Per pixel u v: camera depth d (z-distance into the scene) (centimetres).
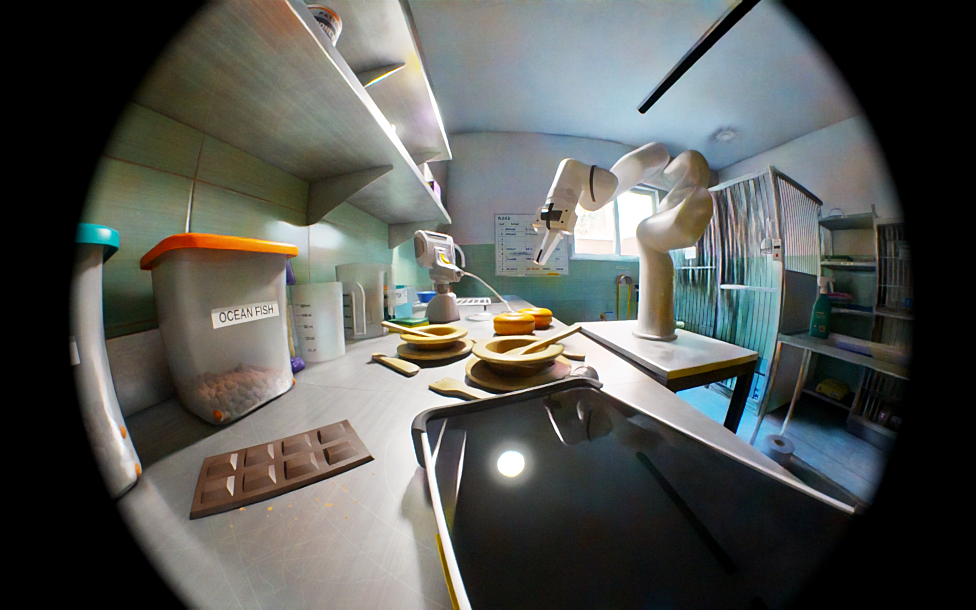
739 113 106.8
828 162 64.3
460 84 144.0
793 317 98.8
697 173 45.9
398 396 23.1
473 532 6.2
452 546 5.6
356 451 13.3
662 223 43.7
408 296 115.0
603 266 241.7
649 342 48.6
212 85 8.7
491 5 71.0
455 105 171.7
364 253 74.5
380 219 84.2
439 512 6.9
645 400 19.9
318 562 5.5
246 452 10.0
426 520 9.2
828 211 80.9
